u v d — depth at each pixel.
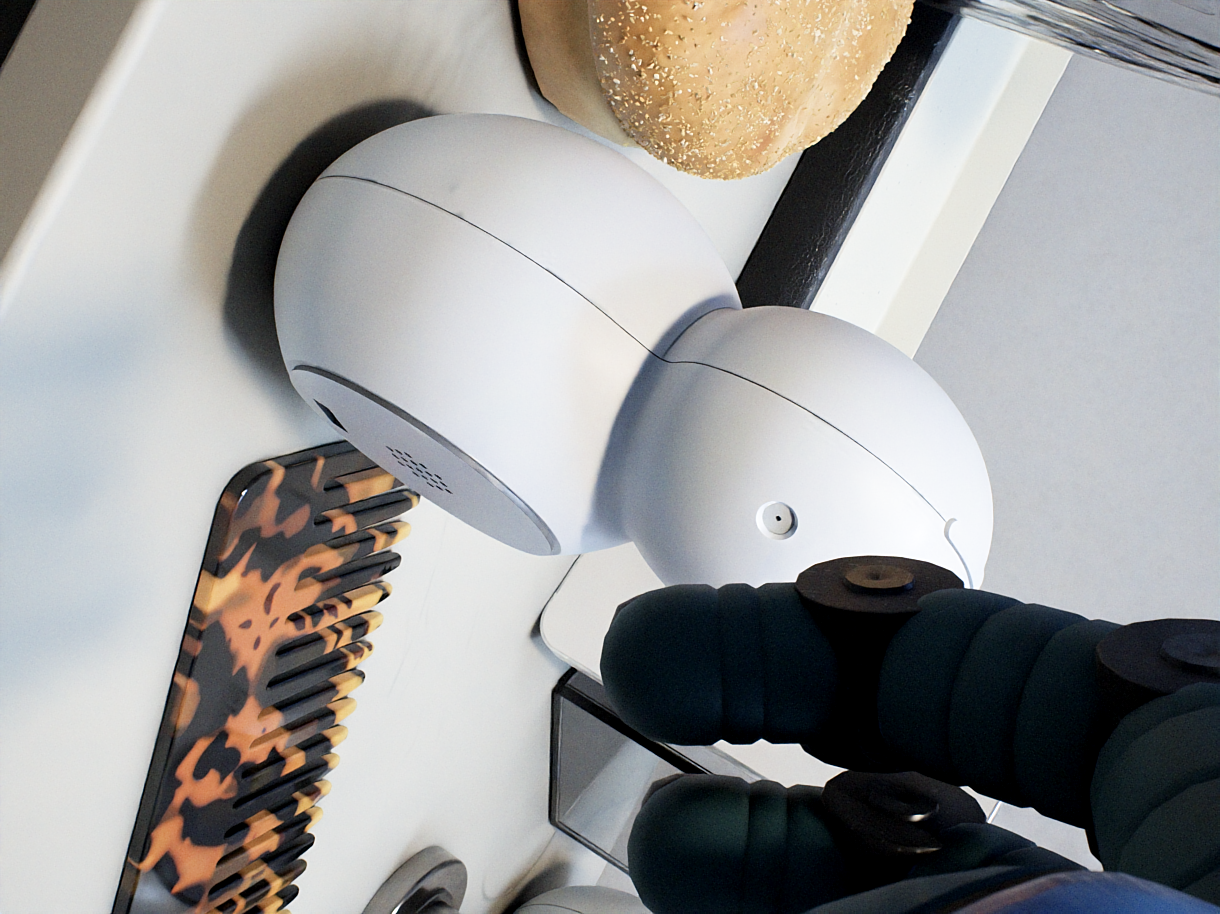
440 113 0.300
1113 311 0.604
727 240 0.439
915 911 0.064
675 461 0.229
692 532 0.231
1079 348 0.606
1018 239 0.621
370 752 0.399
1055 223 0.617
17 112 0.235
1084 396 0.603
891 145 0.447
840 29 0.309
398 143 0.253
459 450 0.244
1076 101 0.622
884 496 0.221
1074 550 0.595
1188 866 0.095
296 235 0.257
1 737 0.276
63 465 0.258
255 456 0.300
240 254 0.270
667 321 0.241
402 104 0.289
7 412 0.242
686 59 0.283
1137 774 0.108
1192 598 0.578
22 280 0.233
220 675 0.317
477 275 0.235
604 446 0.241
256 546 0.307
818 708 0.135
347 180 0.252
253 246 0.272
